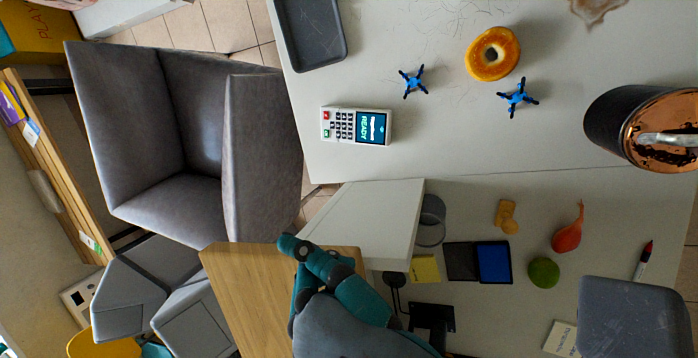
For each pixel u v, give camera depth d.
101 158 1.018
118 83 0.962
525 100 0.471
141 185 1.110
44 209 1.833
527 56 0.466
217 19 1.447
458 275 0.660
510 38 0.444
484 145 0.539
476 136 0.538
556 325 0.619
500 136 0.524
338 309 0.167
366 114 0.566
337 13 0.526
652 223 0.495
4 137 1.689
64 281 1.902
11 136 1.677
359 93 0.581
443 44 0.500
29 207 1.769
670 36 0.403
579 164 0.499
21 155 1.720
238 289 0.417
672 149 0.335
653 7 0.398
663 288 0.075
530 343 0.667
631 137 0.350
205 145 1.121
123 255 1.462
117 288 1.326
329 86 0.597
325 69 0.586
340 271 0.185
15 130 1.638
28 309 1.737
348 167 0.654
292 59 0.590
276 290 0.389
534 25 0.449
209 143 1.109
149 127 1.051
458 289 0.677
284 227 1.214
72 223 1.828
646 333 0.073
